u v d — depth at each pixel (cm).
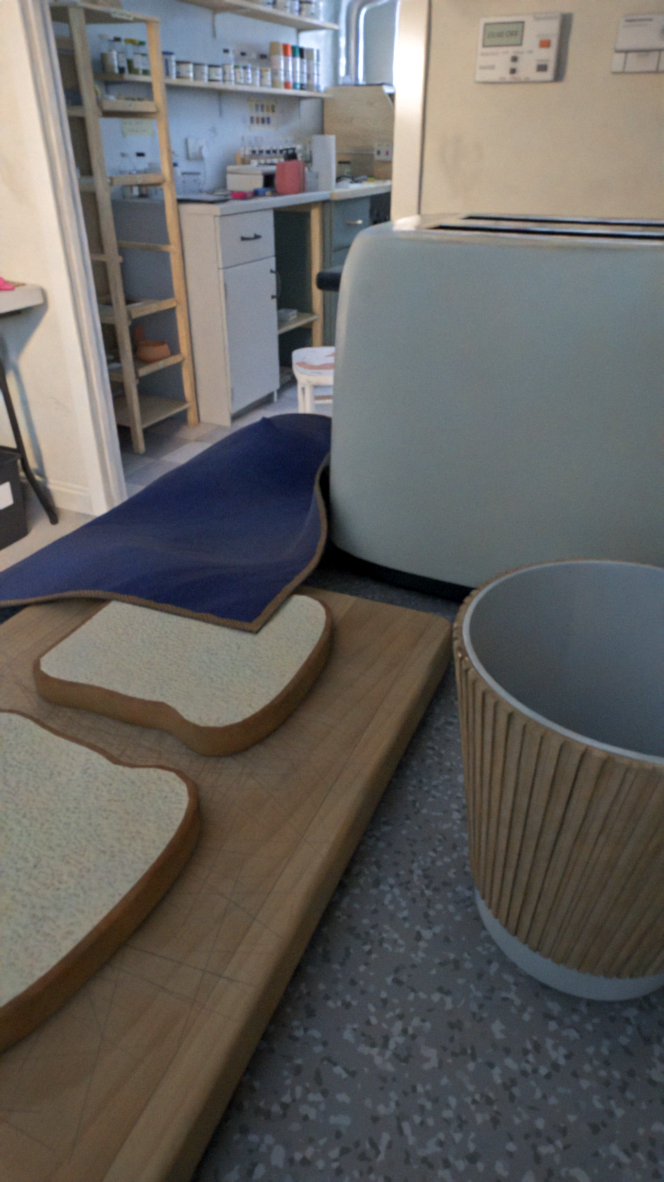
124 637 35.2
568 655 27.3
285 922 24.1
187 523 53.1
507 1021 23.8
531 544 40.3
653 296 33.2
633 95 151.7
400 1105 21.8
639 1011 24.2
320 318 408.2
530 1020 23.8
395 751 31.9
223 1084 20.9
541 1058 22.9
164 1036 21.2
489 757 21.0
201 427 346.8
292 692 32.2
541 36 151.0
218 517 54.0
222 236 309.2
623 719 27.9
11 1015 20.4
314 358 271.9
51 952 21.8
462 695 22.1
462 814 30.9
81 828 25.6
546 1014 24.0
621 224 43.2
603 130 156.2
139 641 35.0
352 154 467.4
